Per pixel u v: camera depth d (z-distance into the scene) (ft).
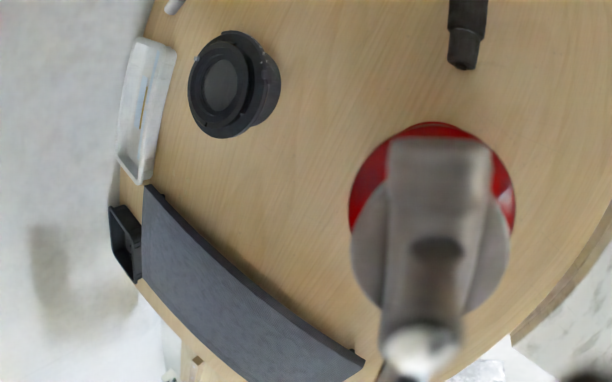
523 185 0.382
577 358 0.354
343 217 0.572
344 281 0.607
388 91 0.470
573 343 0.373
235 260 0.766
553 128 0.327
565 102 0.300
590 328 0.338
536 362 0.449
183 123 0.746
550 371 0.415
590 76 0.249
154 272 0.932
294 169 0.601
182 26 0.675
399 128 0.478
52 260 0.809
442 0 0.371
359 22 0.459
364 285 0.232
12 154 0.483
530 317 0.509
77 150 0.787
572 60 0.266
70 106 0.669
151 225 0.838
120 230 1.117
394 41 0.439
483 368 2.906
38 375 0.666
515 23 0.313
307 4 0.494
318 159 0.569
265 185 0.648
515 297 0.416
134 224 1.003
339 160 0.548
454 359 0.509
